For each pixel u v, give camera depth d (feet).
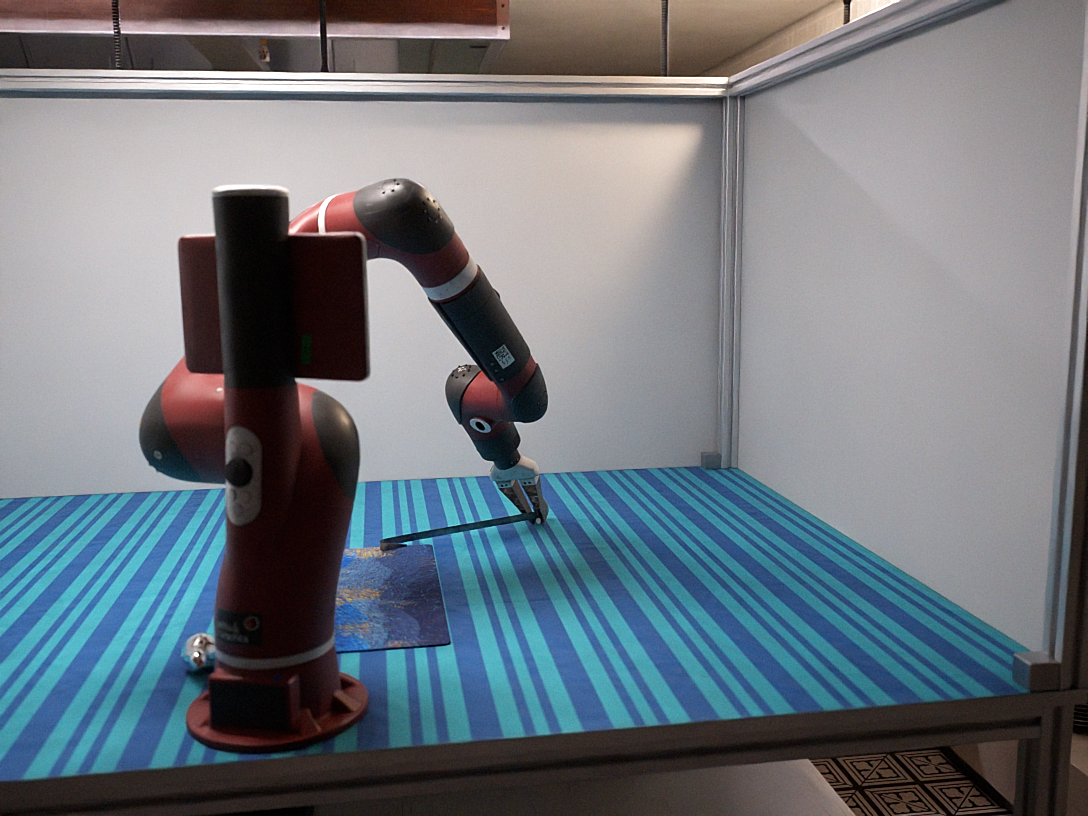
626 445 8.166
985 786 8.010
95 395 7.476
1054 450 4.336
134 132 7.241
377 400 7.802
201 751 3.736
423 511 7.003
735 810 6.319
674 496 7.330
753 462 7.852
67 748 3.769
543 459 8.077
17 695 4.217
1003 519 4.711
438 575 5.664
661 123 7.811
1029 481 4.511
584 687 4.231
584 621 4.960
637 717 3.961
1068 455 4.084
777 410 7.340
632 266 7.948
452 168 7.621
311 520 3.824
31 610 5.195
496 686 4.250
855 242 6.058
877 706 4.037
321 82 7.288
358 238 3.659
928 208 5.249
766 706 4.042
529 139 7.676
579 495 7.390
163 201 7.342
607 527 6.565
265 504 3.756
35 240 7.250
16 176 7.166
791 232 6.979
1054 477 4.137
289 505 3.805
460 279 5.019
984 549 4.869
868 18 5.527
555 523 6.671
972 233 4.872
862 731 4.078
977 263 4.840
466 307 5.096
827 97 6.356
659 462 8.231
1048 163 4.307
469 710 4.036
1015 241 4.548
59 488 7.538
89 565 5.911
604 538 6.325
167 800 3.711
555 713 4.003
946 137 5.061
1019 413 4.564
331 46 17.359
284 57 17.414
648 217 7.908
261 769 3.681
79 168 7.222
